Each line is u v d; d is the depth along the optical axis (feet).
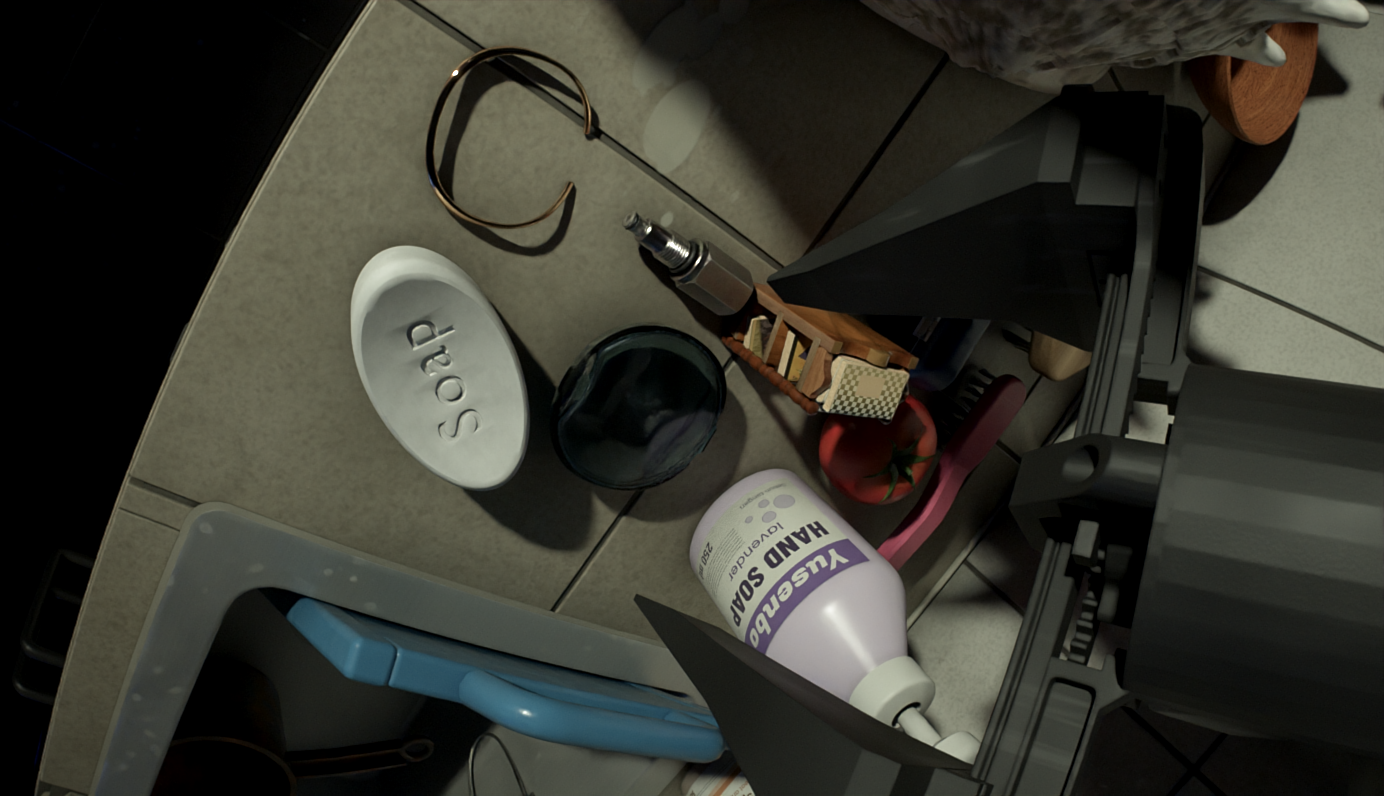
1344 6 0.543
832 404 0.870
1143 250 0.390
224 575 0.888
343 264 0.800
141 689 0.898
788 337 0.957
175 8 2.543
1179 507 0.293
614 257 0.941
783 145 0.967
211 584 0.885
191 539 0.848
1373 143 1.167
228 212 3.023
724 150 0.936
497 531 1.048
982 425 1.274
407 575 1.013
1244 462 0.283
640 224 0.886
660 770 1.474
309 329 0.814
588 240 0.916
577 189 0.880
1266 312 1.263
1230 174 1.415
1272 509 0.268
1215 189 1.423
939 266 0.504
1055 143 0.404
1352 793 0.403
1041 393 1.451
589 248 0.921
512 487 1.027
